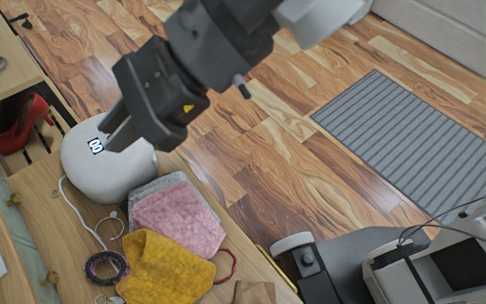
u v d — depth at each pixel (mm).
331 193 1516
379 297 942
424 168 1596
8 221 574
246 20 214
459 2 1853
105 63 2020
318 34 248
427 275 632
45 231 635
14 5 2376
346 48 2126
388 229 1245
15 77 688
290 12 240
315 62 2044
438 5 1955
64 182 698
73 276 588
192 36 244
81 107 1809
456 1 1863
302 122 1761
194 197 599
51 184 695
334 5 236
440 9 1958
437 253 639
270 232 1404
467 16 1859
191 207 588
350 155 1640
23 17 2144
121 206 651
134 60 294
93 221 648
